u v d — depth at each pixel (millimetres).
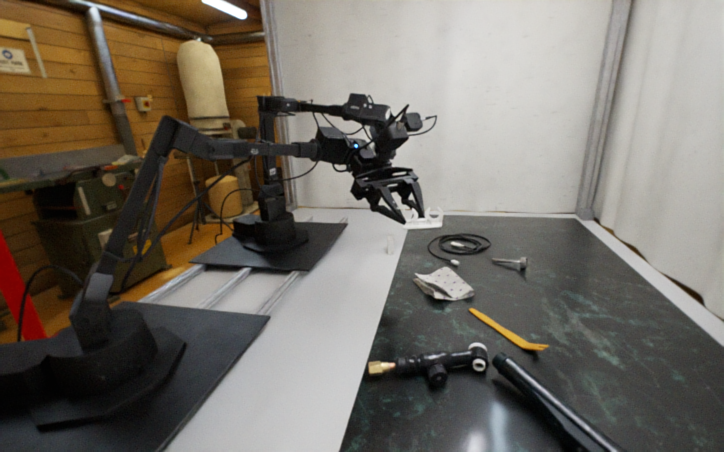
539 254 962
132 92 3073
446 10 1168
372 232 1197
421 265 928
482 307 724
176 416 464
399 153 1373
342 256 1011
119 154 2591
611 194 1119
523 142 1261
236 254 995
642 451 415
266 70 4016
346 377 552
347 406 498
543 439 435
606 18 1078
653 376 525
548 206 1310
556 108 1193
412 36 1218
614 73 1082
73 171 1987
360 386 532
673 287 768
